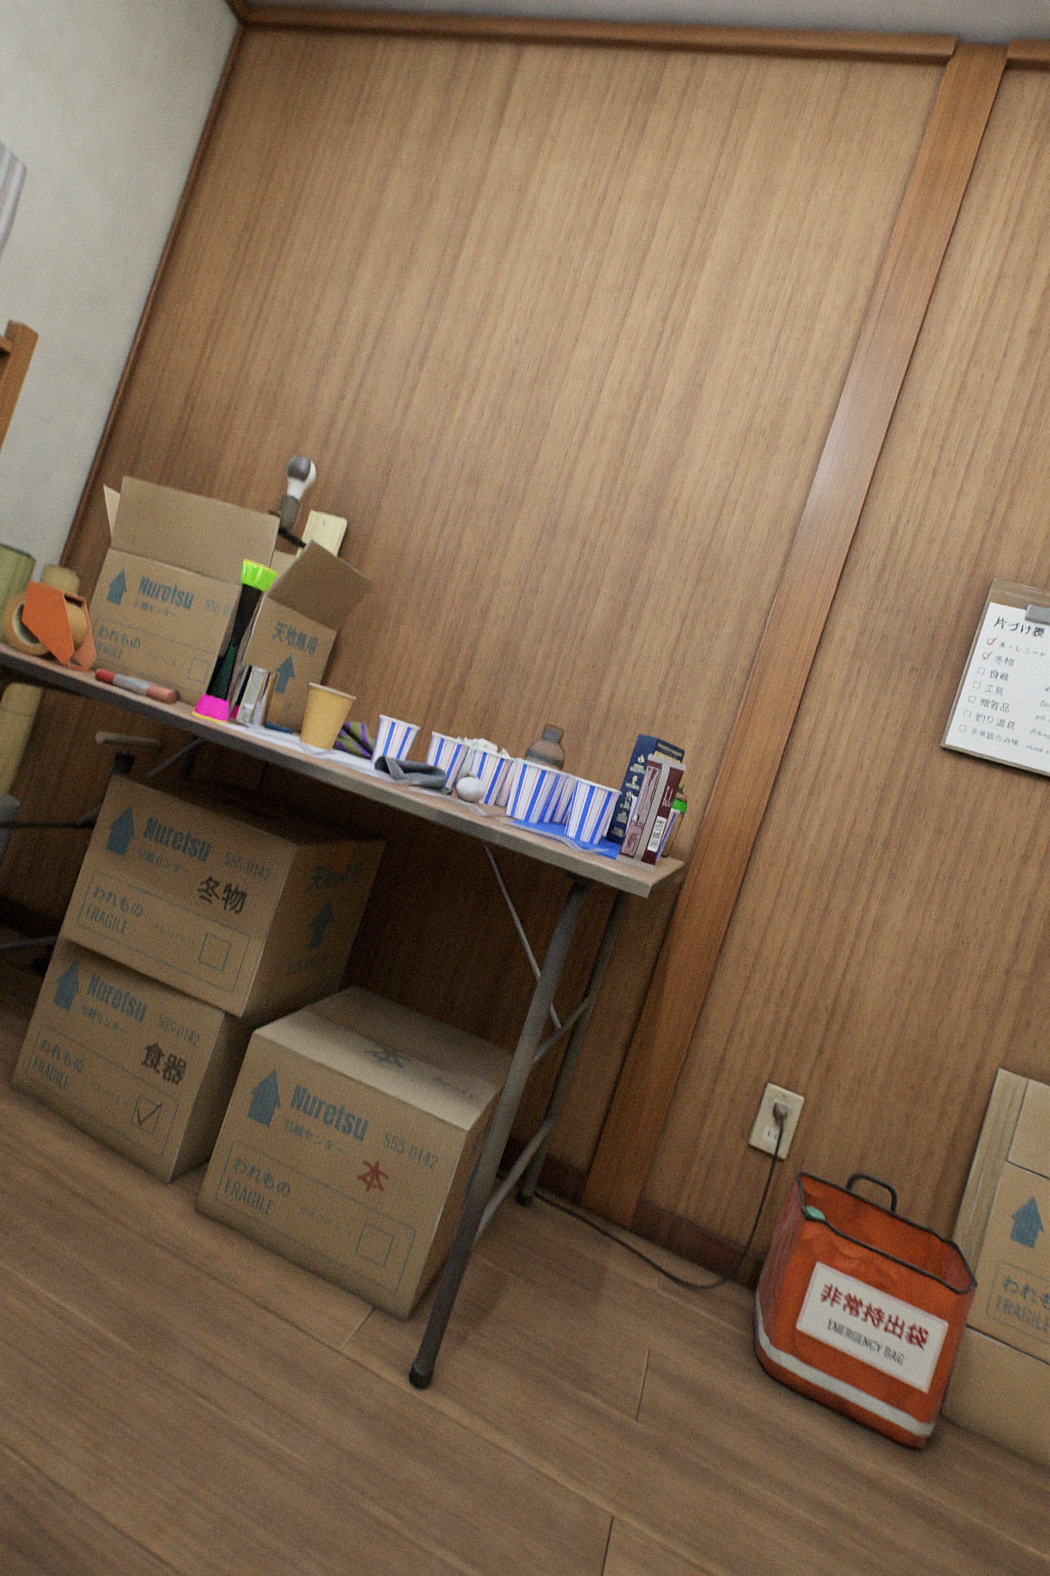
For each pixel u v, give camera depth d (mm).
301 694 1629
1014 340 1551
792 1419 1198
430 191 1927
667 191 1768
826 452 1608
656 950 1619
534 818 1247
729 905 1574
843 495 1592
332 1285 1164
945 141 1605
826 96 1694
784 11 1671
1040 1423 1286
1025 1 1510
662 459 1713
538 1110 1650
